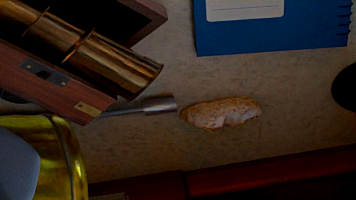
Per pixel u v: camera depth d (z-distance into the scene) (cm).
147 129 62.5
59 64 53.4
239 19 54.1
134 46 56.2
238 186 63.3
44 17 47.5
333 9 54.0
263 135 64.0
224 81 59.3
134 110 59.5
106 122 61.6
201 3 52.8
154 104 59.1
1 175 15.8
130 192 64.8
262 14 53.9
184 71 58.3
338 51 57.9
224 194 67.0
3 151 16.3
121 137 63.0
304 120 63.0
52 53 52.7
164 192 64.0
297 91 60.6
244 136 63.9
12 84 47.9
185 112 60.9
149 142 63.6
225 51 56.1
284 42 55.9
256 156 65.8
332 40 56.1
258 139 64.3
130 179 66.3
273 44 55.9
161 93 59.7
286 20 54.4
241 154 65.5
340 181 67.3
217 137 63.8
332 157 64.0
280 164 64.5
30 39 48.3
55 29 47.6
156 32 55.4
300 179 63.0
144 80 48.4
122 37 54.1
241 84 59.6
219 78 59.0
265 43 55.8
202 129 62.9
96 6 52.9
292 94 60.8
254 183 63.2
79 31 48.2
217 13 53.5
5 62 46.8
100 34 48.6
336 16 54.5
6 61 46.7
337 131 64.3
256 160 65.9
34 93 48.6
